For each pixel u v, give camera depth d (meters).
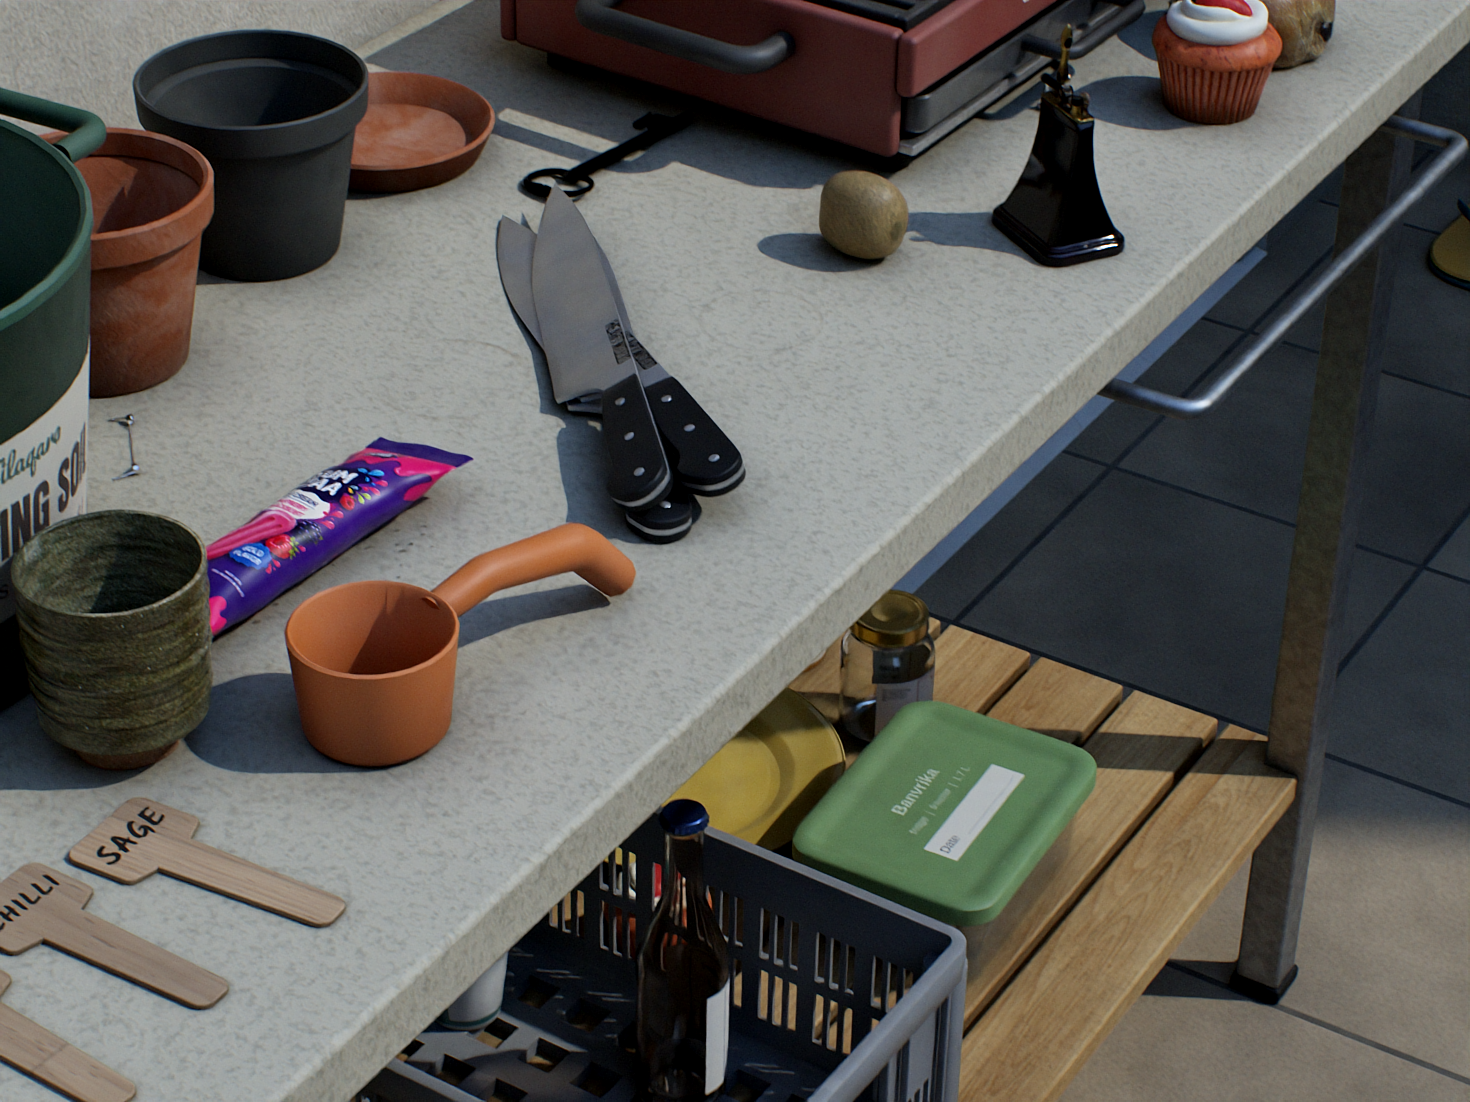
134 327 1.601
